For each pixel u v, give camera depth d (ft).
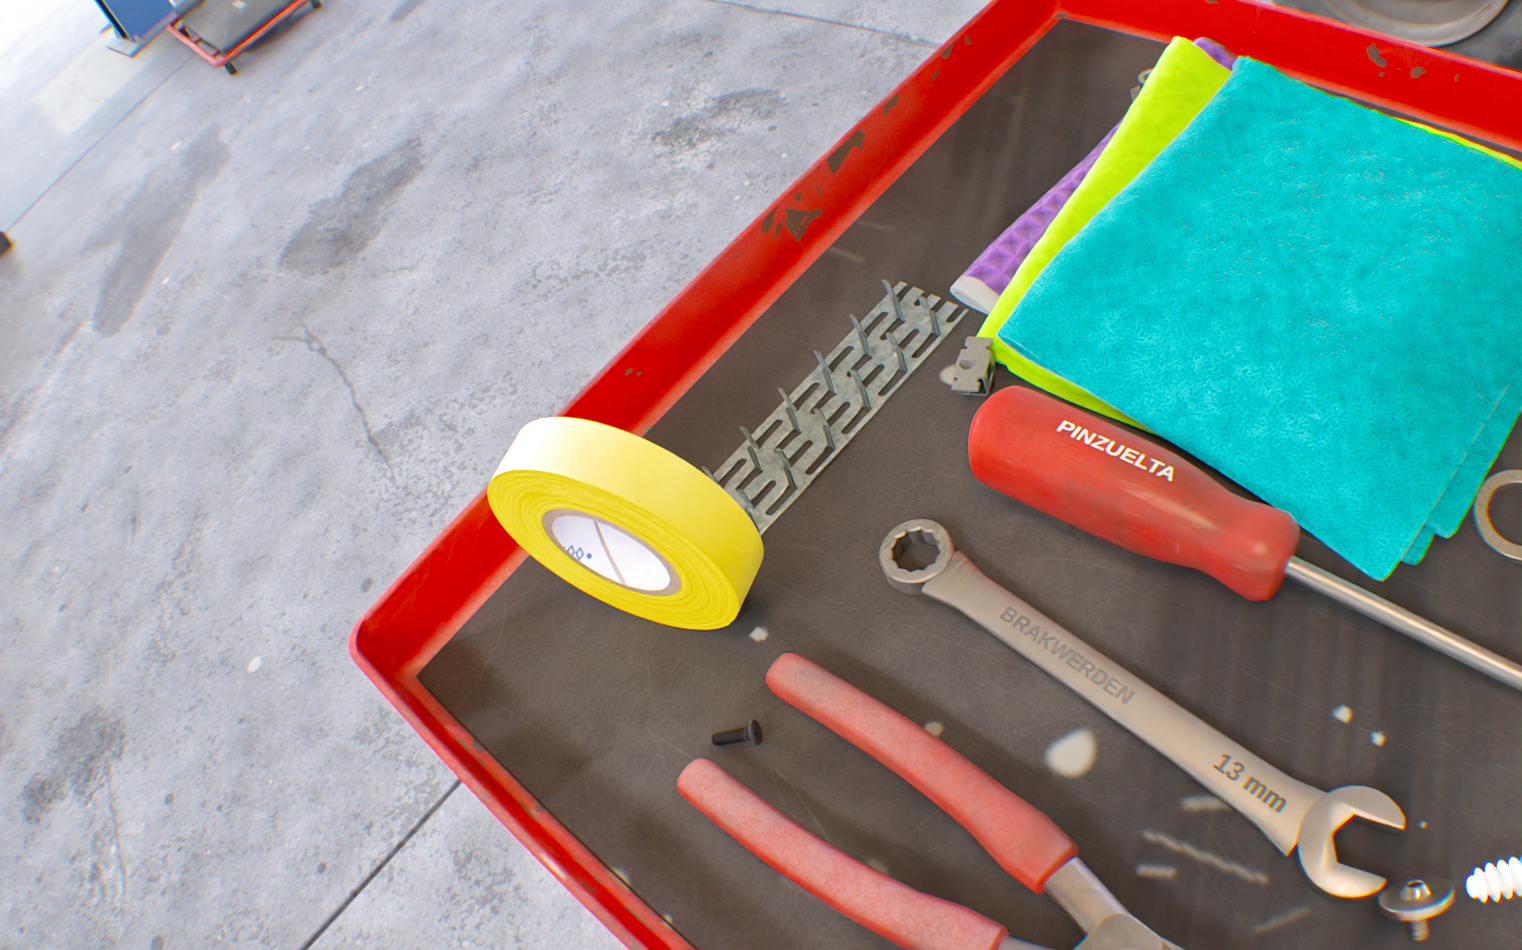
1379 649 0.913
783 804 1.033
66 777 5.162
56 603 6.084
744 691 1.120
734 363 1.399
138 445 6.734
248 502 5.927
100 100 12.088
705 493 1.016
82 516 6.518
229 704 5.064
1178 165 1.244
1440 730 0.847
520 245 6.447
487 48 8.310
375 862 4.270
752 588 1.191
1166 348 1.116
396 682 1.250
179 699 5.205
